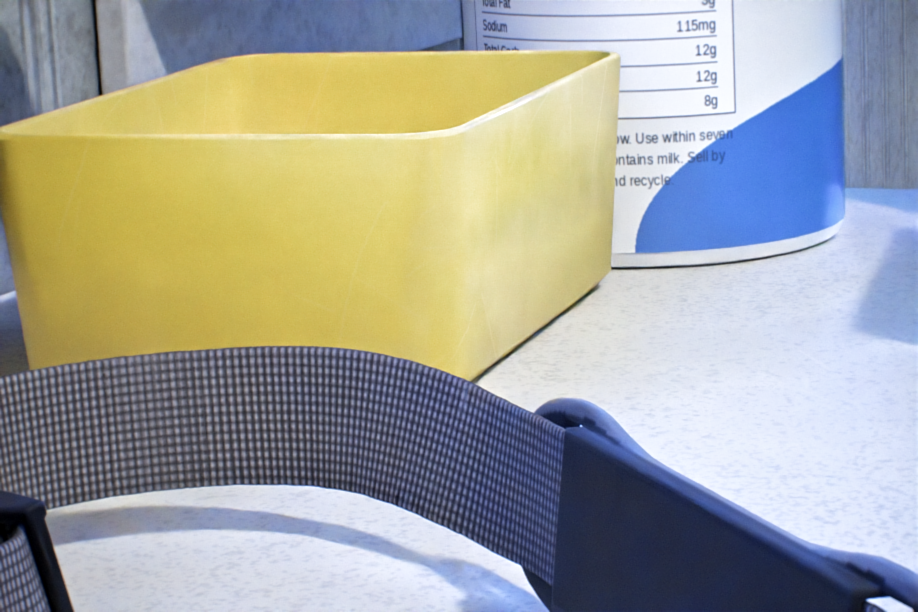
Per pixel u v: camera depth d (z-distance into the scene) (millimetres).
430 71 710
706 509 371
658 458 531
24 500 388
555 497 430
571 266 656
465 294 577
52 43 753
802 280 695
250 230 576
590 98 660
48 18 751
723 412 564
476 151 575
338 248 571
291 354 482
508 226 602
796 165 724
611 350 626
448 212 567
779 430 547
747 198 717
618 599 400
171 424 486
